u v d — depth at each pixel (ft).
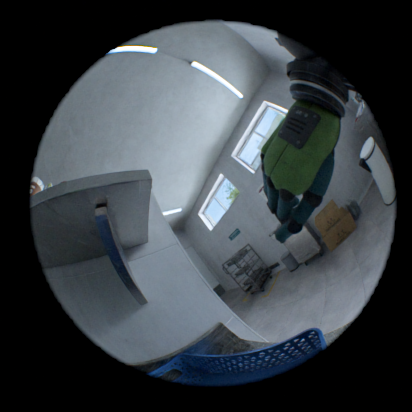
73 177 2.355
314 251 3.695
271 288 5.084
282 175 0.277
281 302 3.194
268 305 3.666
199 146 6.774
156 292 0.721
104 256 0.663
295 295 2.910
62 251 0.221
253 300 5.150
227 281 10.496
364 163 1.021
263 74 3.741
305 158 0.209
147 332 0.375
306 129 0.181
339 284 1.261
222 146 7.991
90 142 2.301
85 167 2.745
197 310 0.739
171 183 7.688
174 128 4.829
